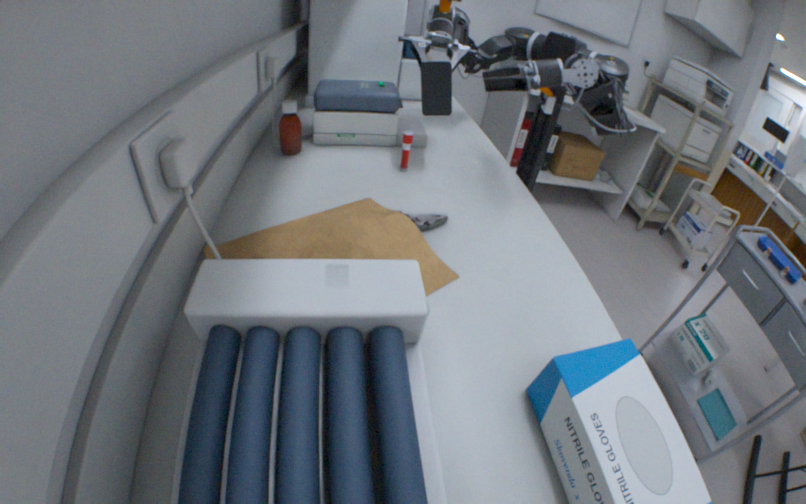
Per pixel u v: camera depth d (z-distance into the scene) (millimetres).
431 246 508
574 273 504
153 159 238
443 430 307
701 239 1952
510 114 1887
